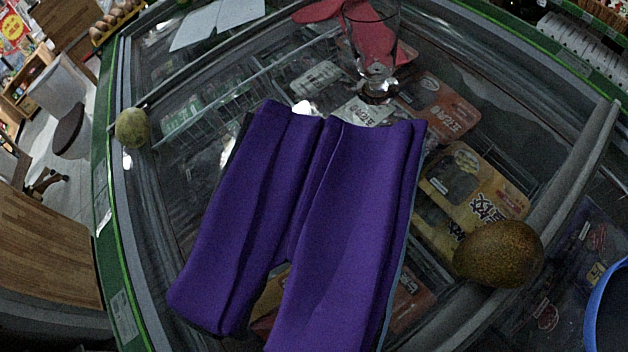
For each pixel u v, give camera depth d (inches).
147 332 9.70
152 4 35.15
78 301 29.66
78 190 57.13
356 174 12.36
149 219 15.74
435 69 27.45
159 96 20.06
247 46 22.01
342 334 7.78
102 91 23.60
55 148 44.52
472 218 17.49
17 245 22.15
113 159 16.94
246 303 9.36
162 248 15.04
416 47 27.85
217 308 8.71
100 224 13.99
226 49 21.91
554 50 17.02
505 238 8.24
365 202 11.18
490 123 24.84
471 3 21.38
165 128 25.53
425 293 16.86
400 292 16.79
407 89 26.76
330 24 31.75
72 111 51.63
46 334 19.68
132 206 14.78
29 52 79.53
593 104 13.88
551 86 17.00
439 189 19.07
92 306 32.33
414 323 17.59
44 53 85.92
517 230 8.25
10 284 16.53
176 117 26.21
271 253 10.87
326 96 29.03
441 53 25.12
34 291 20.86
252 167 12.61
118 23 32.23
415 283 17.37
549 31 46.61
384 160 11.84
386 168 11.28
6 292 14.34
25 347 16.16
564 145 17.84
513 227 8.44
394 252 9.55
